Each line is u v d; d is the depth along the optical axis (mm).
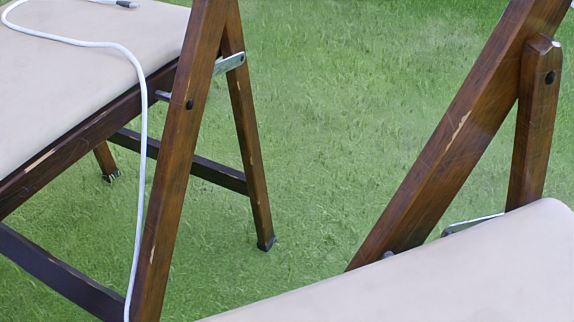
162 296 689
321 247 1035
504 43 370
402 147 1287
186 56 599
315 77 1537
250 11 1901
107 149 1126
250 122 810
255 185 894
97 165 1215
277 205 1124
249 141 826
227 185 960
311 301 350
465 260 376
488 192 1164
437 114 1403
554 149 1296
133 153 1226
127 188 1155
